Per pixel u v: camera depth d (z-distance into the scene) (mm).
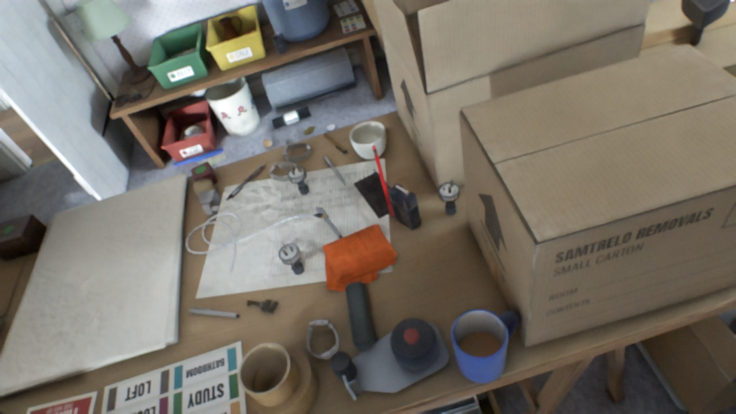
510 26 731
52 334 917
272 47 2366
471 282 819
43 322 945
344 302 849
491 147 635
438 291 822
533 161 601
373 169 1071
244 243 1002
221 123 2772
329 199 1036
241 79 2569
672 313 705
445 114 831
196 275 971
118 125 2687
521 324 696
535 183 576
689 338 1134
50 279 1027
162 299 917
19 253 1128
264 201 1078
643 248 573
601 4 743
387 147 1113
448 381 712
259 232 1011
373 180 1035
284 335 829
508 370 703
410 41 724
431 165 958
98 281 990
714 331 1023
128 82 2468
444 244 887
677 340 1189
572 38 780
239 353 823
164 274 961
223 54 2244
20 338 929
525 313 653
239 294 913
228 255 988
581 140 607
